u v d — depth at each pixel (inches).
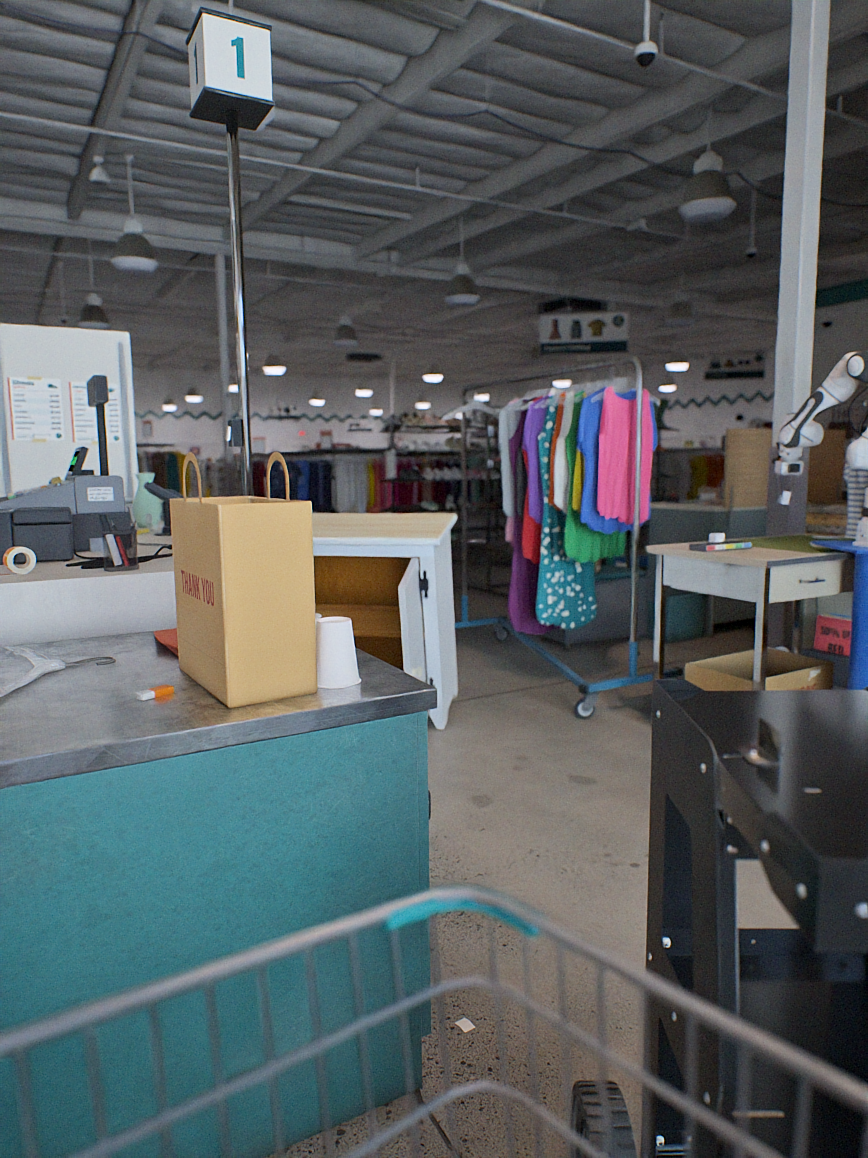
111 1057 45.96
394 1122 54.25
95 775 43.78
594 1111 42.48
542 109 331.62
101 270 660.41
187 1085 48.44
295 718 49.22
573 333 568.58
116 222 500.28
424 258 607.30
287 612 51.46
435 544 122.32
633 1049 60.75
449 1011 65.19
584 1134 44.49
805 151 150.23
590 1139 41.26
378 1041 54.96
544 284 663.86
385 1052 55.35
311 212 495.39
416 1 246.83
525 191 438.60
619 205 466.94
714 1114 32.42
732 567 116.19
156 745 45.23
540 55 287.63
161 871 46.18
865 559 113.63
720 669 132.46
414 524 130.46
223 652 50.11
